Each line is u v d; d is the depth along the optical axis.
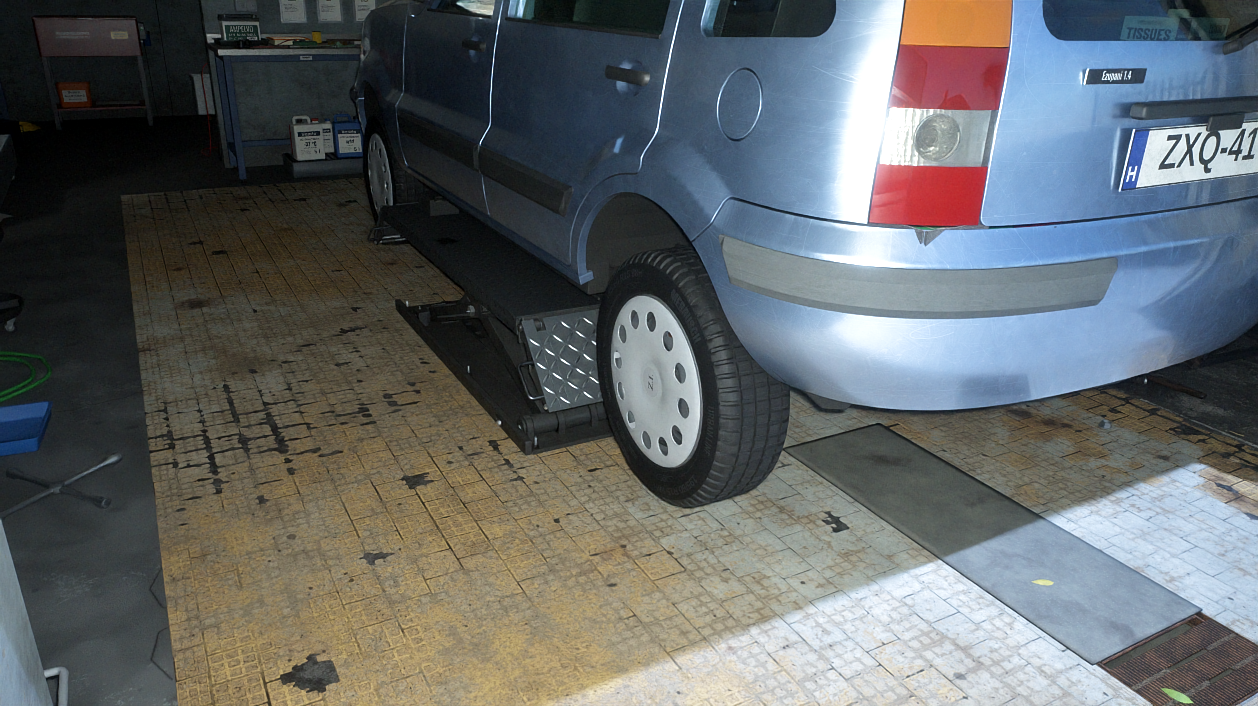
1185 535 2.402
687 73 1.800
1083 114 1.529
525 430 2.772
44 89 8.374
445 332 3.625
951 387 1.648
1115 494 2.588
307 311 3.829
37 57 8.265
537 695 1.802
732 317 1.727
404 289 4.133
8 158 5.796
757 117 1.627
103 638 1.922
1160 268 1.680
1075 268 1.562
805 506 2.486
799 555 2.272
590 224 2.203
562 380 2.466
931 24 1.456
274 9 6.403
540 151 2.402
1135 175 1.610
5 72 8.189
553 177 2.298
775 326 1.646
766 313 1.649
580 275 2.333
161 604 2.030
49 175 6.219
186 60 8.847
